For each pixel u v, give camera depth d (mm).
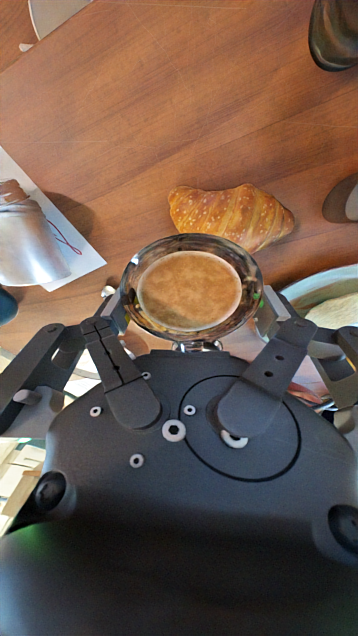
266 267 248
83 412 54
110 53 136
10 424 57
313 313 266
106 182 192
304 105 148
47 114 160
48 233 198
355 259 234
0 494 2070
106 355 64
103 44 134
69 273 236
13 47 287
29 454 2451
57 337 80
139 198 200
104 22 127
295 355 58
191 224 187
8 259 183
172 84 144
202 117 156
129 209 208
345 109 148
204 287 118
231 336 351
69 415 54
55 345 78
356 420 52
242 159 173
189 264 115
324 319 274
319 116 152
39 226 186
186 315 124
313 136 160
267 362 57
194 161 176
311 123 155
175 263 115
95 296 301
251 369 55
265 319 93
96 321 86
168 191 194
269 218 172
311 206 196
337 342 71
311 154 168
